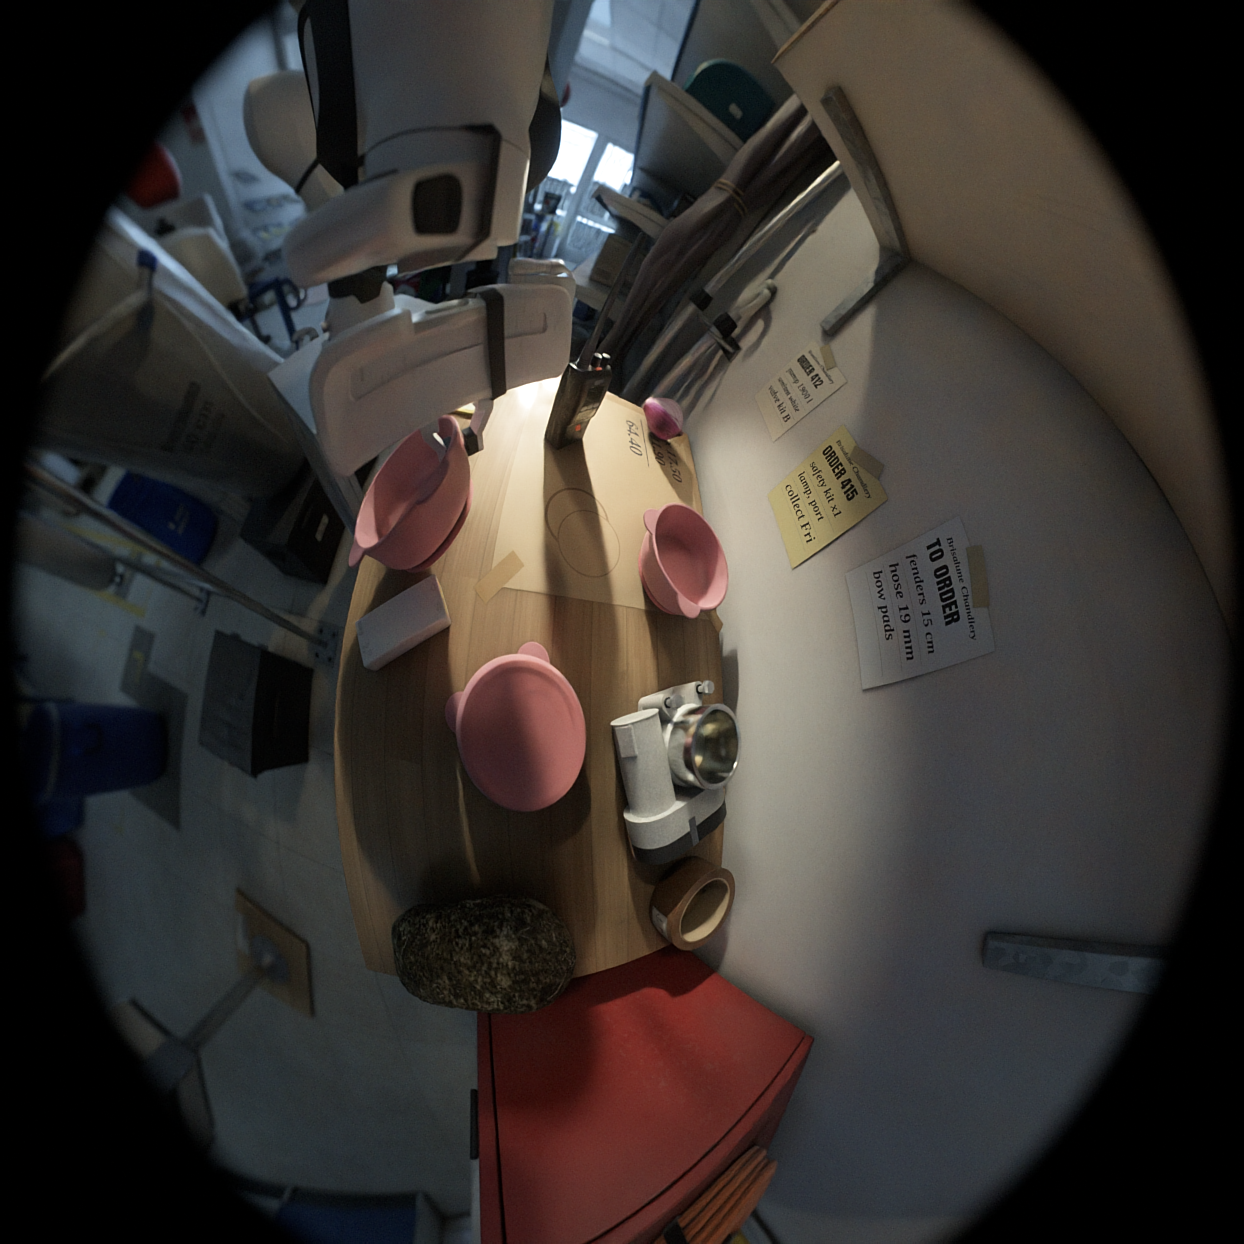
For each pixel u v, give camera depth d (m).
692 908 0.232
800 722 0.238
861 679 0.176
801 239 0.146
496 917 0.110
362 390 0.063
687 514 0.326
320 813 0.344
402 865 0.118
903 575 0.140
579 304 0.870
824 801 0.184
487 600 0.230
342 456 0.072
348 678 0.139
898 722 0.131
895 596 0.148
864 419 0.163
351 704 0.136
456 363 0.102
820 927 0.122
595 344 0.201
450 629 0.206
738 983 0.164
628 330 0.492
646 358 0.489
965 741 0.062
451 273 0.963
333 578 0.599
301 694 0.393
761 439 0.322
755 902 0.212
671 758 0.221
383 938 0.071
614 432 0.376
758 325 0.298
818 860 0.164
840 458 0.202
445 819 0.158
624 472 0.360
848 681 0.191
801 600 0.259
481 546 0.239
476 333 0.097
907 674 0.129
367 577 0.168
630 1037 0.103
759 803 0.262
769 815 0.243
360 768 0.126
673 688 0.294
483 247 0.051
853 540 0.196
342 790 0.107
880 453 0.153
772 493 0.304
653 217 0.264
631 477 0.363
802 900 0.158
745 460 0.354
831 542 0.223
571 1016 0.129
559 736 0.182
